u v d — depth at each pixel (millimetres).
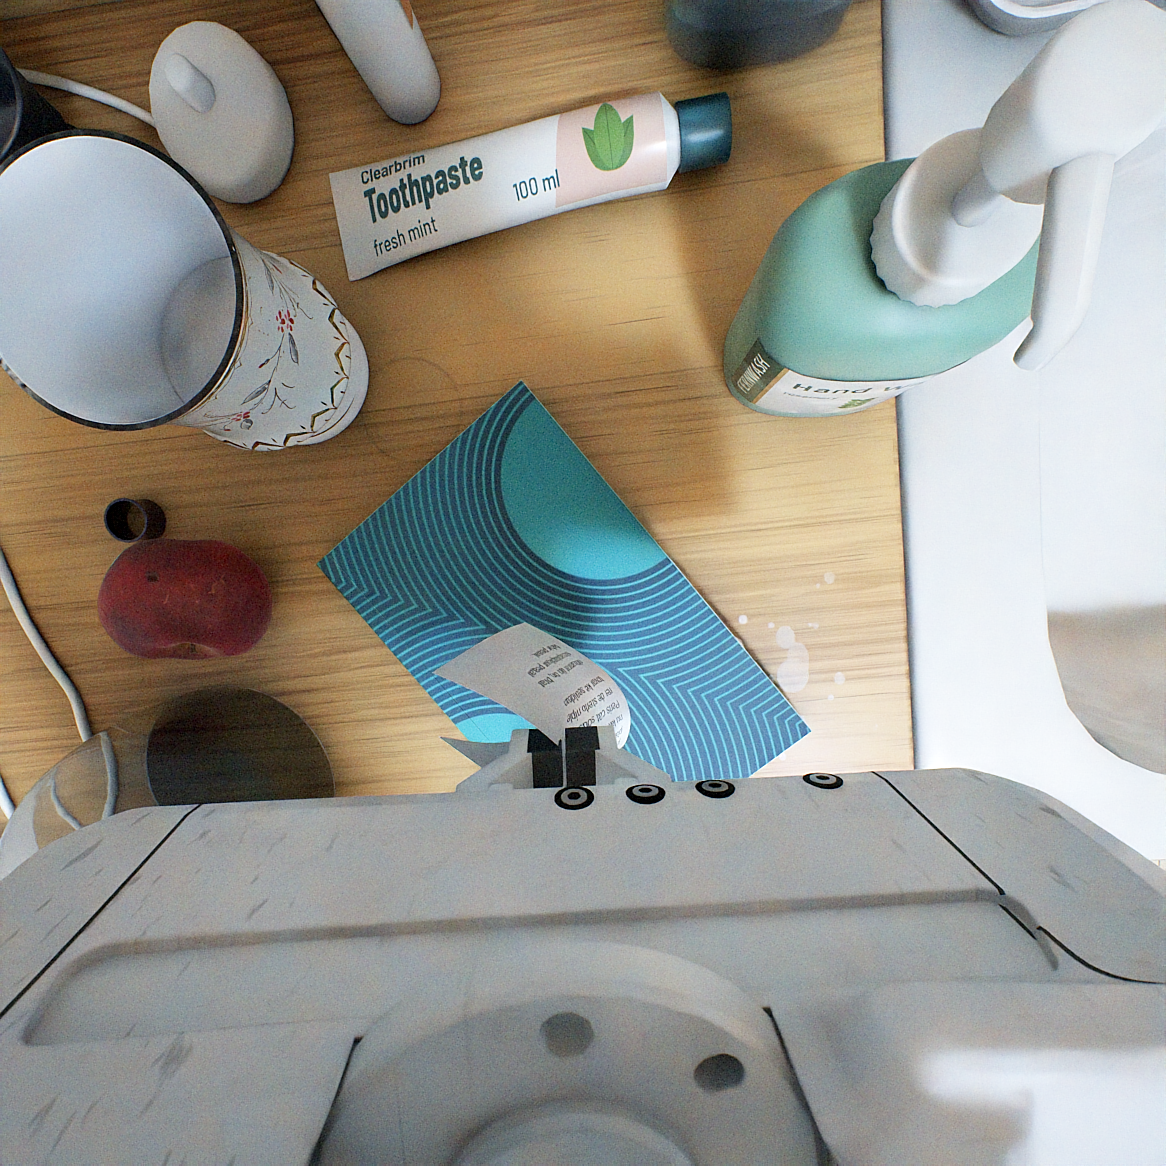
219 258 240
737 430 272
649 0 254
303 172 272
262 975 88
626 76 258
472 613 276
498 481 267
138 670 308
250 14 266
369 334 279
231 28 267
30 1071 73
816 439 270
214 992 85
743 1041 69
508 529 270
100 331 216
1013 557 271
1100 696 368
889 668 281
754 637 283
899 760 286
